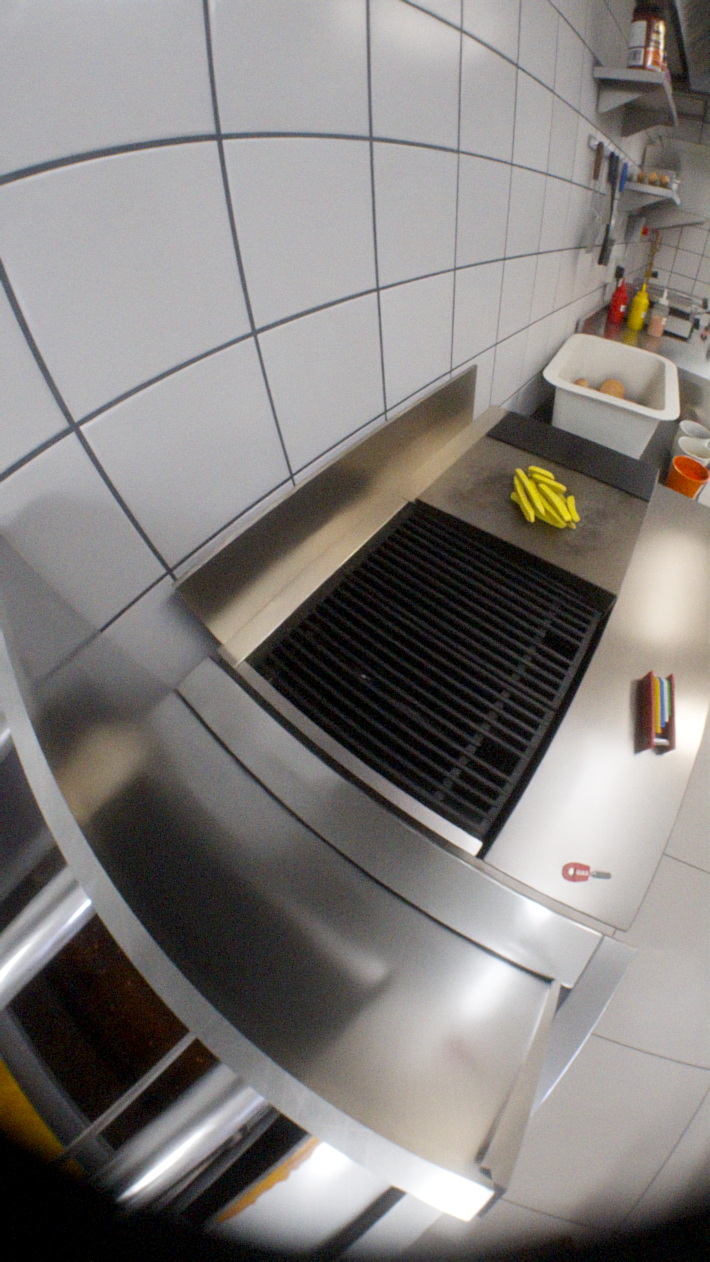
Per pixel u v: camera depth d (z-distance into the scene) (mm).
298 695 434
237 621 469
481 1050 75
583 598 558
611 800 359
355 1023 67
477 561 588
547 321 1064
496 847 333
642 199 1130
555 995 164
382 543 602
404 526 637
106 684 206
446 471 687
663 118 781
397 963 132
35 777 73
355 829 325
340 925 144
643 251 2076
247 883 126
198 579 388
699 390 1199
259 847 181
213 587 412
